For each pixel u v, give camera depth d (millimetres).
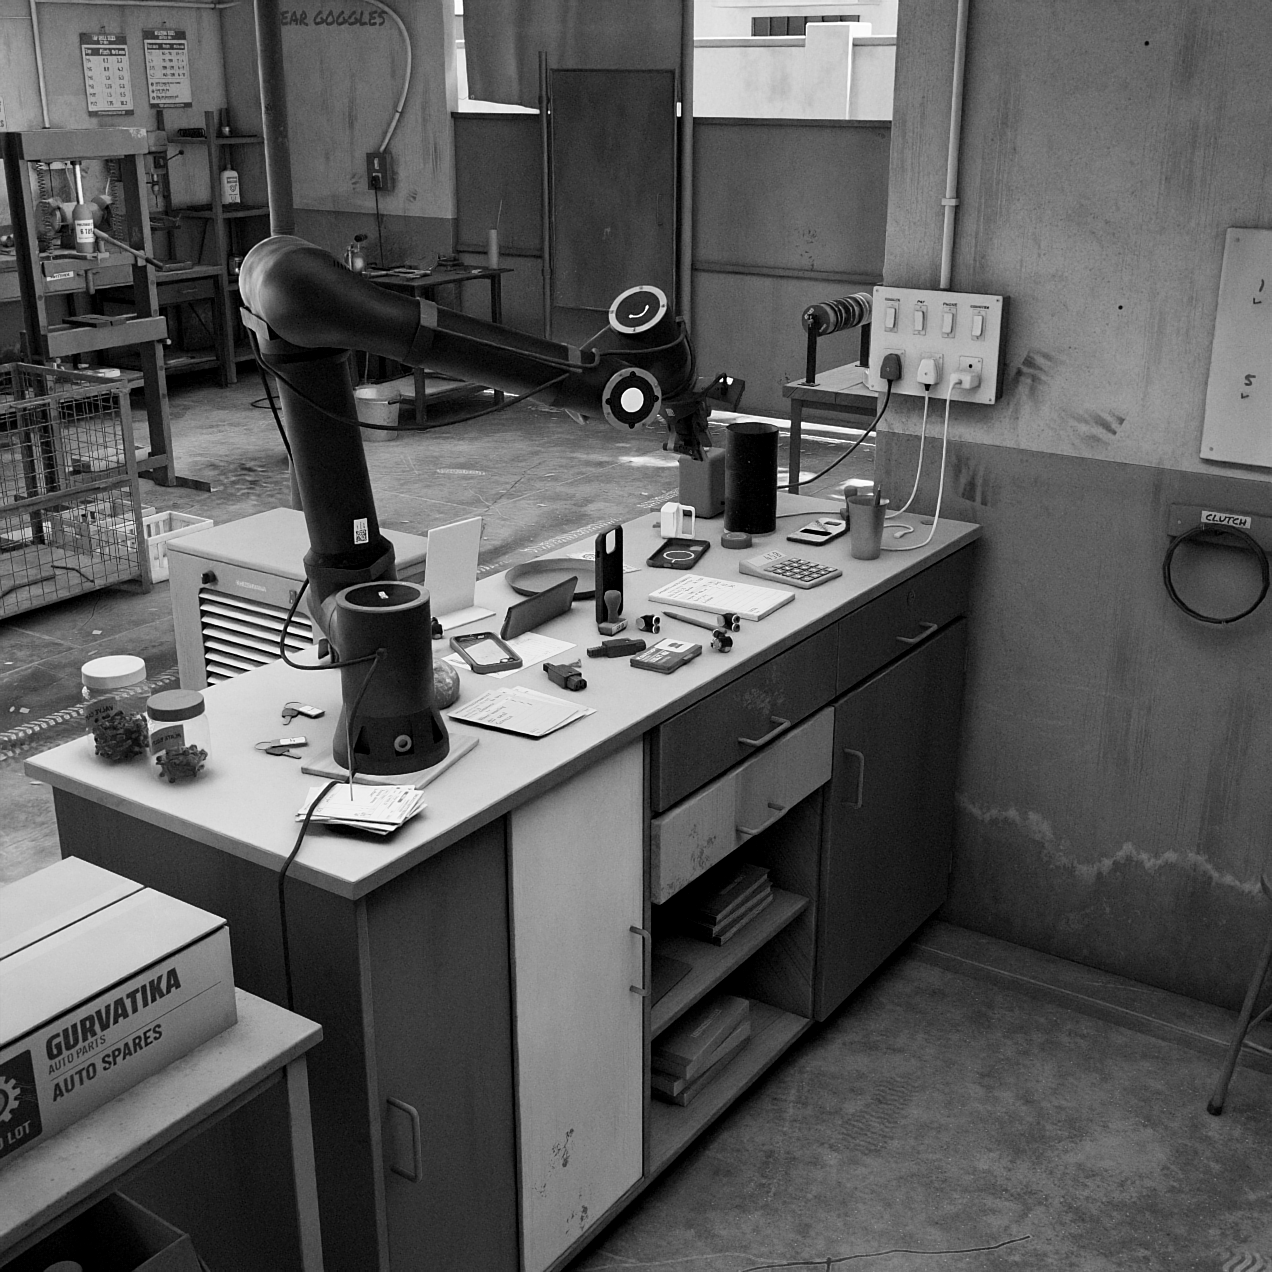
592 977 2254
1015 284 2953
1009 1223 2546
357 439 2022
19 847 3775
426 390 8111
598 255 8105
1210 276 2754
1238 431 2782
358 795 1894
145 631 5210
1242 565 2862
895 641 2860
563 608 2591
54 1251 2012
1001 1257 2473
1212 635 2929
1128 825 3131
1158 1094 2863
